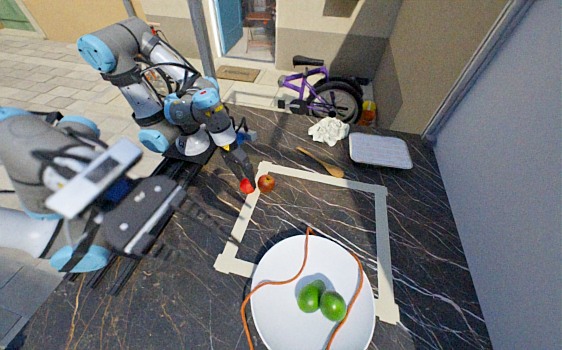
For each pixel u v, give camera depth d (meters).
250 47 3.610
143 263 0.599
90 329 0.502
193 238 0.648
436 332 0.505
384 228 0.676
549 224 0.429
